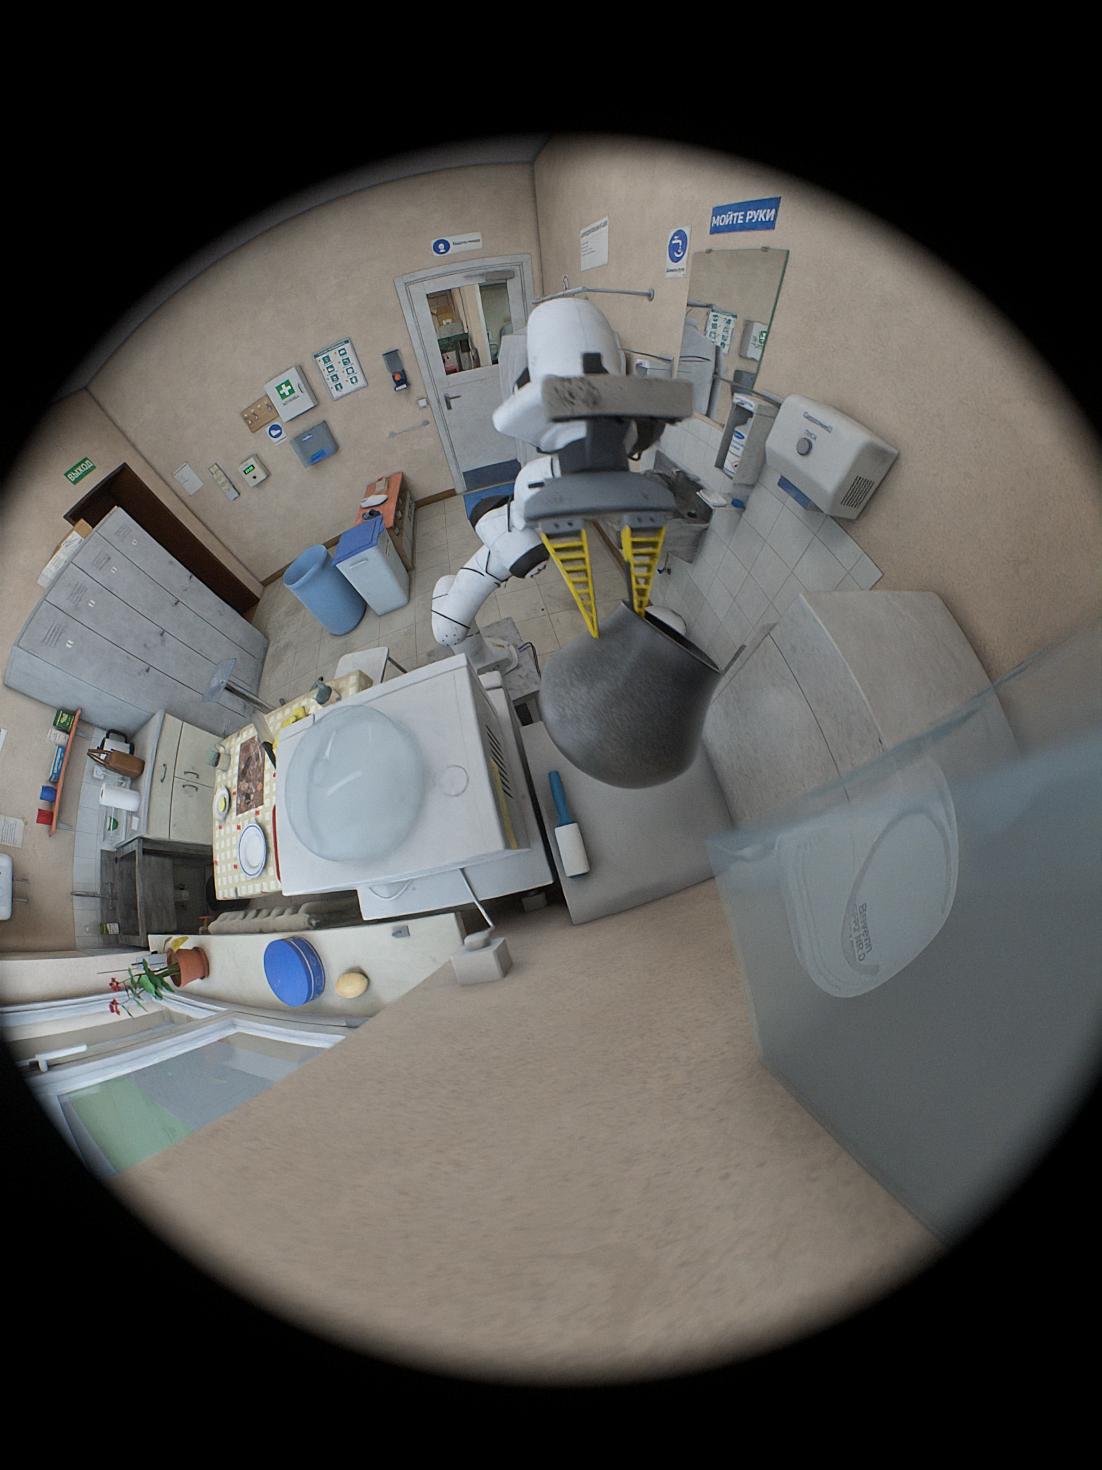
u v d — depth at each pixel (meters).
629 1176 0.060
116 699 0.645
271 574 2.293
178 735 1.031
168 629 0.973
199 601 1.214
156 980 0.329
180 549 1.244
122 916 0.566
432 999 0.321
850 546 0.479
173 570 0.930
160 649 0.926
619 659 0.259
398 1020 0.259
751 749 0.513
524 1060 0.171
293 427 1.149
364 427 1.467
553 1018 0.233
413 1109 0.115
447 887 0.642
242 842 0.772
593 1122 0.099
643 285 0.363
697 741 0.297
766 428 0.468
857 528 0.436
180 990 0.507
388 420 1.501
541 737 0.721
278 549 2.094
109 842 0.636
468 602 0.756
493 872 0.649
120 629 0.615
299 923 0.753
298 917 0.767
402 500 2.099
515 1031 0.220
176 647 1.054
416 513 2.419
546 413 0.111
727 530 0.894
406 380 1.226
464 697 0.479
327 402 1.114
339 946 0.607
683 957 0.288
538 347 0.130
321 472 1.652
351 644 1.925
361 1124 0.093
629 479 0.201
